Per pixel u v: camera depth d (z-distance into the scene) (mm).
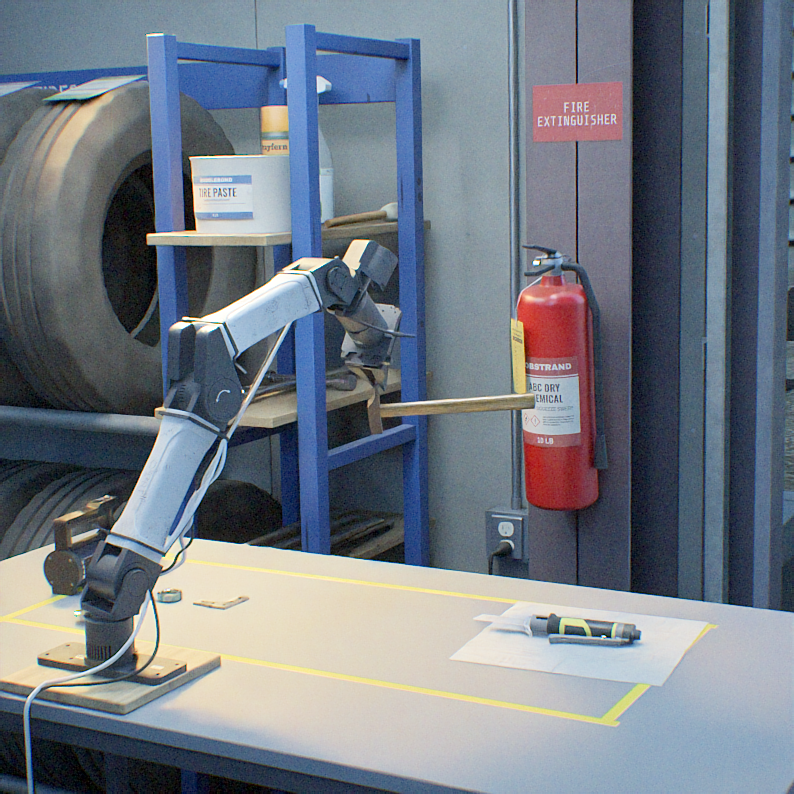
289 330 3158
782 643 2011
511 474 3143
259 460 3471
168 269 2791
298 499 3220
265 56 3021
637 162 2919
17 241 2792
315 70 2617
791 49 2968
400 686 1877
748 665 1927
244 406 2035
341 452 2783
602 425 2628
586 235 2688
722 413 2812
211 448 2932
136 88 2953
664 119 2881
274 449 3446
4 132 3009
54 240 2766
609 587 2769
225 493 3083
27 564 2498
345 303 2099
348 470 3358
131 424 2916
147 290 3442
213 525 3024
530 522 2827
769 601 3064
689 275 2916
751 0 2778
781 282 3002
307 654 2008
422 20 3108
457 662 1963
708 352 2805
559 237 2714
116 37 3488
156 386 3036
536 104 2696
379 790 1632
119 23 3478
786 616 2129
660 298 2938
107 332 2895
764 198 2851
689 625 2094
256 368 3437
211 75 3181
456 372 3192
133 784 2933
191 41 3390
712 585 2875
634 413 2999
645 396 2983
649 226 2927
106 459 3691
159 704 1832
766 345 2926
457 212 3135
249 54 2971
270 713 1794
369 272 2134
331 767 1646
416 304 3006
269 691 1869
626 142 2627
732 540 2950
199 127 3112
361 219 2928
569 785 1569
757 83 2795
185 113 3069
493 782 1581
